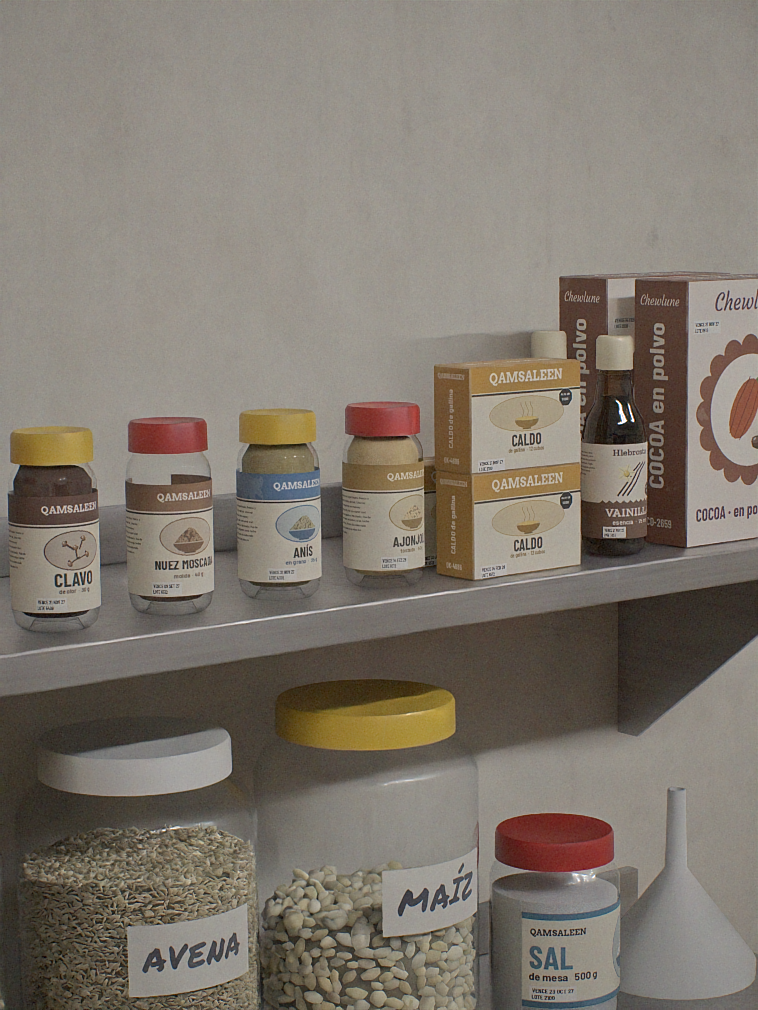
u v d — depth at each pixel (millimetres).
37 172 1406
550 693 1702
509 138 1628
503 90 1620
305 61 1517
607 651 1733
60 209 1418
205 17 1467
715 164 1752
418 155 1581
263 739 1549
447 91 1590
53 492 1213
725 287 1490
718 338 1490
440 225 1598
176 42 1456
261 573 1308
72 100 1416
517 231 1640
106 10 1424
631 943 1600
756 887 1858
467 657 1650
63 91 1411
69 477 1217
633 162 1701
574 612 1709
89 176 1428
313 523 1313
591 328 1540
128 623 1253
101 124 1429
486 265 1626
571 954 1492
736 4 1750
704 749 1806
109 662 1211
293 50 1510
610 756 1745
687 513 1489
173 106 1459
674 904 1600
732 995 1581
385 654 1605
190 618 1266
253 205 1503
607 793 1747
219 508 1495
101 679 1209
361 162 1552
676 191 1730
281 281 1522
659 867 1789
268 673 1546
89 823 1473
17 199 1399
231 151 1489
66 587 1218
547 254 1659
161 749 1318
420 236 1588
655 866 1786
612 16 1675
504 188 1629
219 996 1319
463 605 1353
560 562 1419
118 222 1444
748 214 1779
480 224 1619
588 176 1676
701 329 1480
